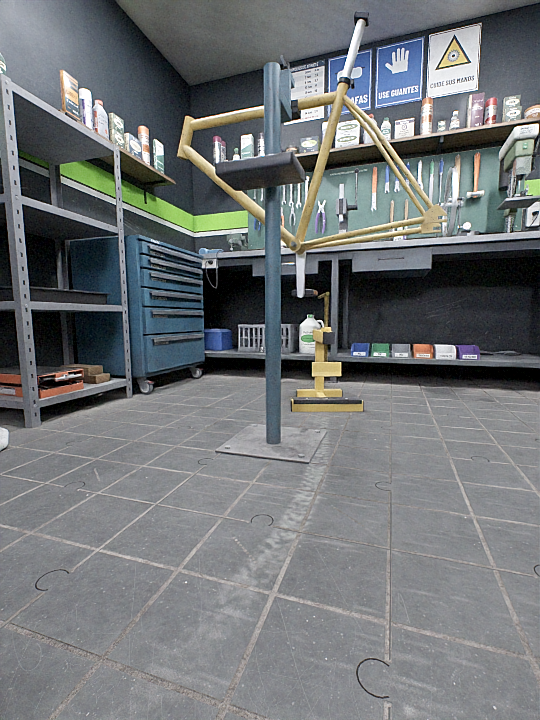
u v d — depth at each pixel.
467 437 1.242
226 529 0.706
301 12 2.330
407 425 1.383
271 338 1.119
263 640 0.462
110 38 2.212
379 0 2.245
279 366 1.140
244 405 1.716
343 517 0.747
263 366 3.099
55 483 0.907
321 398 1.605
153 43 2.587
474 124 2.277
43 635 0.472
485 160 2.437
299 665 0.429
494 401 1.772
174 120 2.871
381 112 2.620
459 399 1.824
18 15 1.679
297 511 0.771
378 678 0.413
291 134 2.841
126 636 0.469
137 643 0.459
